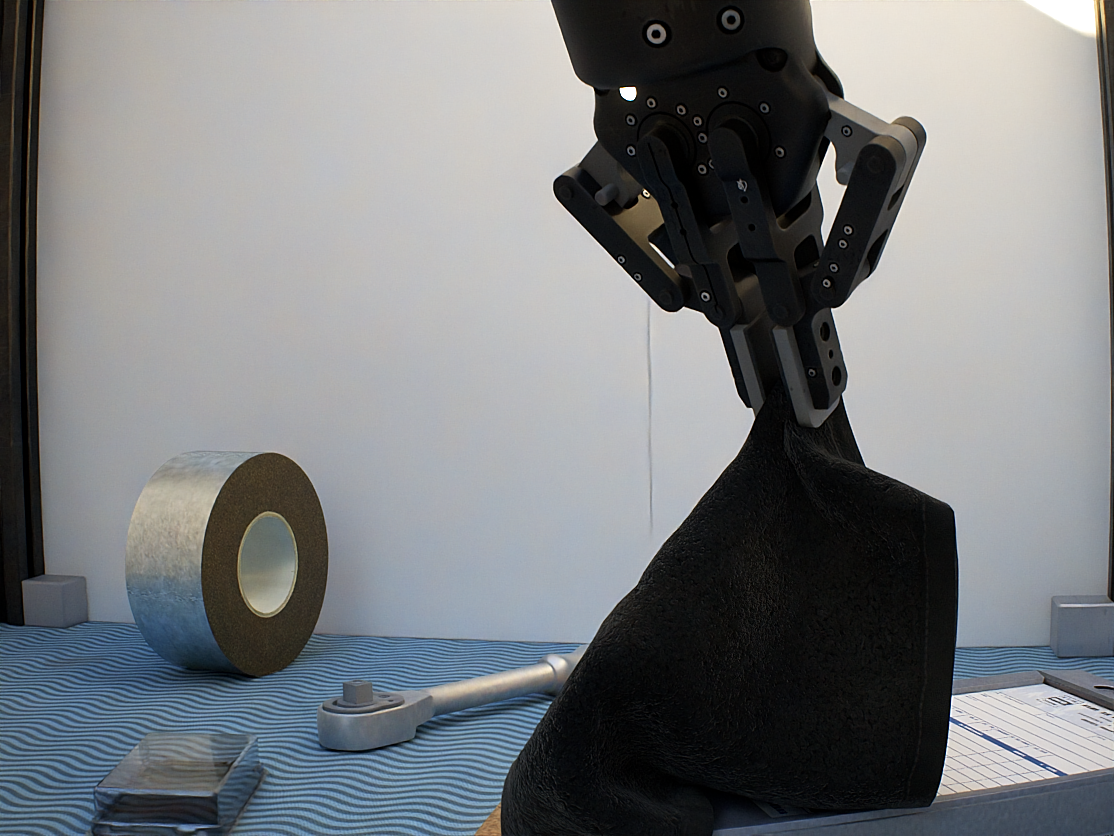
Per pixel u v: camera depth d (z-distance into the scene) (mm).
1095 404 896
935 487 921
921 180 914
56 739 711
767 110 401
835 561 455
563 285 967
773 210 417
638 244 455
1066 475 902
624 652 420
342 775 663
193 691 832
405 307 991
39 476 1057
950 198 911
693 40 380
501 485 982
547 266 969
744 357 454
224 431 1024
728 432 948
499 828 575
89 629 1022
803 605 452
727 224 444
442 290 985
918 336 919
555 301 969
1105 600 876
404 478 997
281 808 610
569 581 975
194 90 1019
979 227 907
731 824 441
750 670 435
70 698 804
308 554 925
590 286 964
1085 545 901
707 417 951
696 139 421
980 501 915
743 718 432
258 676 876
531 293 972
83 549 1054
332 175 999
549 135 965
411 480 996
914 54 911
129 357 1039
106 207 1038
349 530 1007
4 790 616
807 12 398
